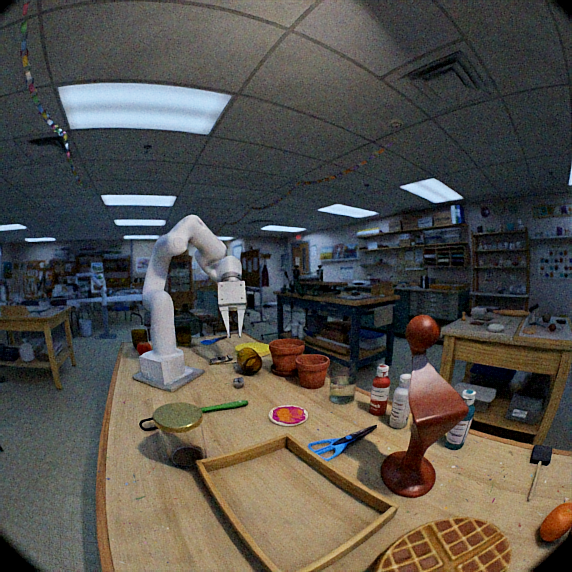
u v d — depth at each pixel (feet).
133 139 5.319
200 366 2.868
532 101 2.388
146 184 8.937
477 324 4.486
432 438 0.847
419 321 1.100
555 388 2.233
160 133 5.346
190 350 3.477
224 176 9.082
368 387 7.690
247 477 1.070
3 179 4.376
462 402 0.842
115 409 1.597
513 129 3.733
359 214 16.152
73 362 7.661
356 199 12.530
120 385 2.059
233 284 2.901
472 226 11.073
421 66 3.014
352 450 1.311
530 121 3.062
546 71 1.343
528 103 2.527
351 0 1.762
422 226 13.260
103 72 2.558
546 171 4.991
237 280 2.955
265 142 6.534
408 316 12.827
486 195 9.302
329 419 1.730
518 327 3.704
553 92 1.696
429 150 6.227
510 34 1.160
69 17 0.947
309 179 9.738
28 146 3.612
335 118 5.213
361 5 1.828
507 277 9.360
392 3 1.648
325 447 1.338
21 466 1.697
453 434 1.089
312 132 5.959
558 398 2.103
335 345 9.350
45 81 1.948
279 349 2.612
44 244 18.626
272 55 3.107
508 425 3.014
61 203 8.885
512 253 9.058
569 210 5.745
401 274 15.501
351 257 19.252
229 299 2.785
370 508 0.772
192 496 0.875
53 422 3.777
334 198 12.478
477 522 0.390
